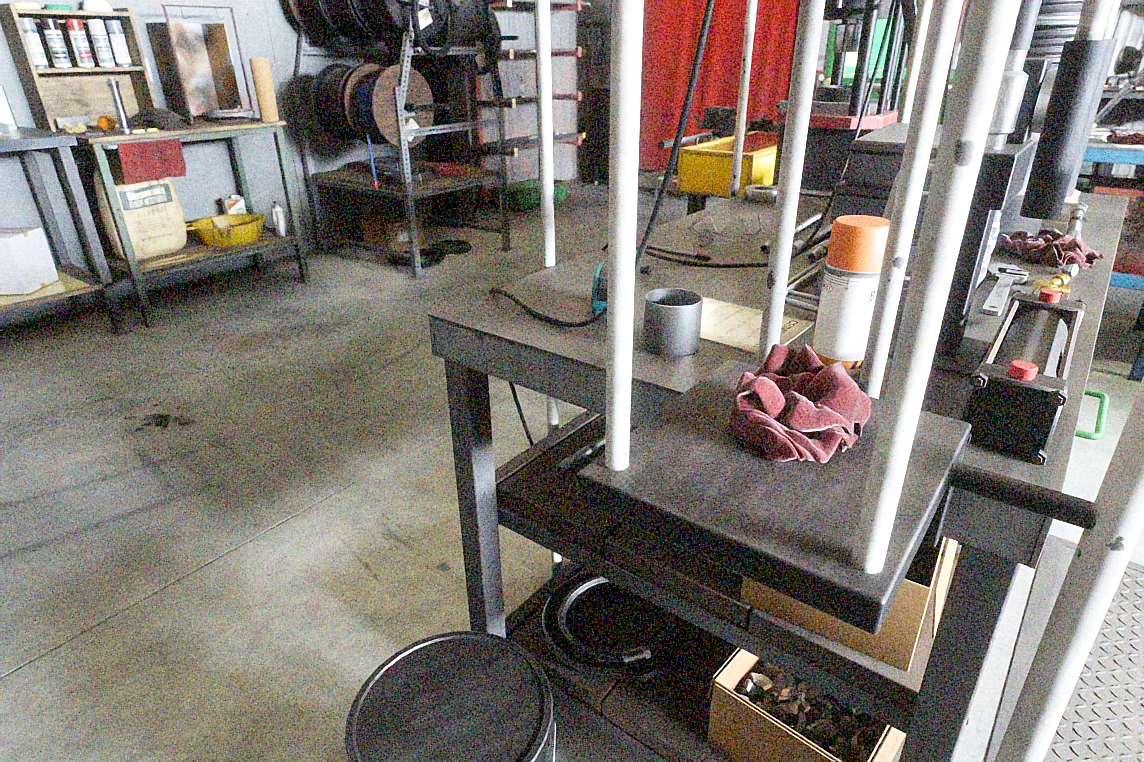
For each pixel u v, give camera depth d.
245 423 2.573
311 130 4.468
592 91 6.739
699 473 0.554
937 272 0.362
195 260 3.541
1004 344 0.802
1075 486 2.176
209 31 3.759
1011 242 1.321
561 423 2.555
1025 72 0.782
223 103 3.927
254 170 4.241
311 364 3.043
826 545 0.474
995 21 0.311
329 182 4.665
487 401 1.131
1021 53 0.735
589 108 6.732
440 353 1.075
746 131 2.765
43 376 2.952
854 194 1.011
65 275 3.372
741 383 0.605
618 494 0.536
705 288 1.155
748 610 0.964
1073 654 0.557
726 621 0.991
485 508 1.202
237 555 1.910
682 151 2.363
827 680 0.915
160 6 3.632
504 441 2.442
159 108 3.380
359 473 2.268
